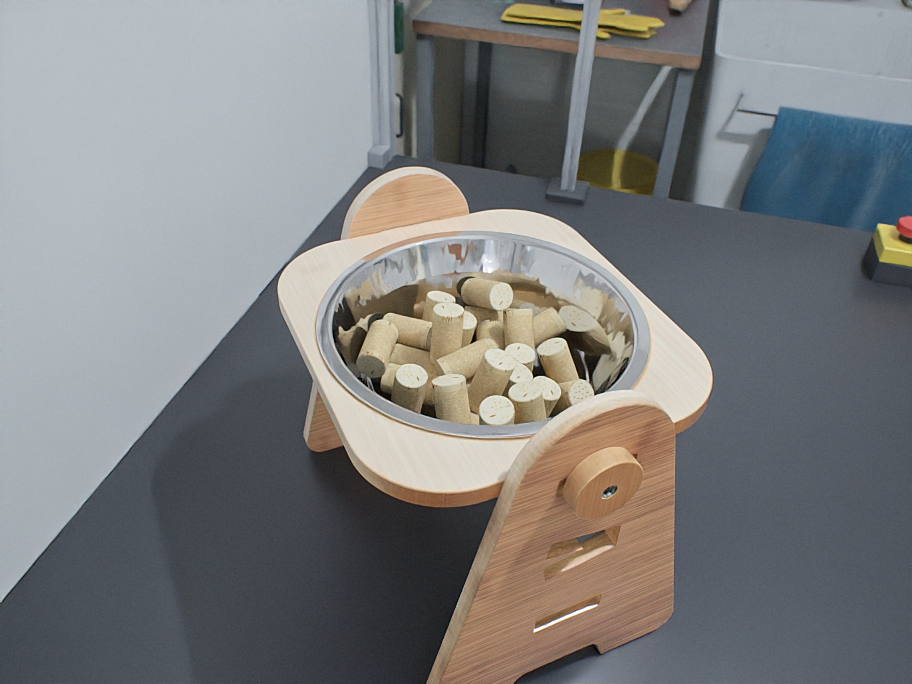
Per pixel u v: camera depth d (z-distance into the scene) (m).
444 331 0.586
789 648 0.653
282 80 0.954
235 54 0.841
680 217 1.204
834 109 1.546
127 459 0.786
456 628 0.523
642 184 2.134
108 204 0.690
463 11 1.705
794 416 0.870
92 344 0.707
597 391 0.593
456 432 0.487
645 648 0.648
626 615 0.616
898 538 0.745
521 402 0.534
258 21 0.873
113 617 0.652
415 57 1.856
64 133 0.623
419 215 0.680
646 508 0.528
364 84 1.213
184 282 0.833
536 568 0.512
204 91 0.799
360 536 0.724
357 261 0.631
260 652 0.633
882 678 0.635
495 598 0.512
